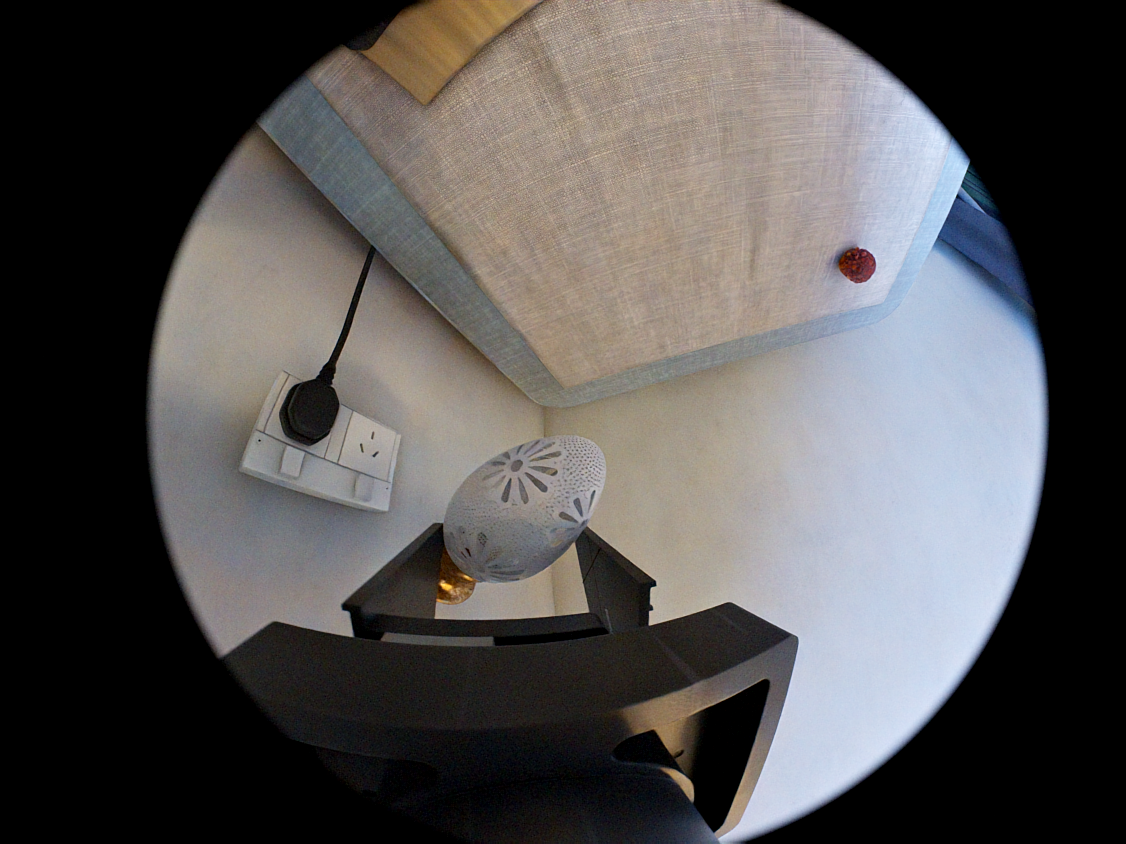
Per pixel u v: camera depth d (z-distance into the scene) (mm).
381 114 104
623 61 106
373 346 237
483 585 296
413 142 130
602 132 151
